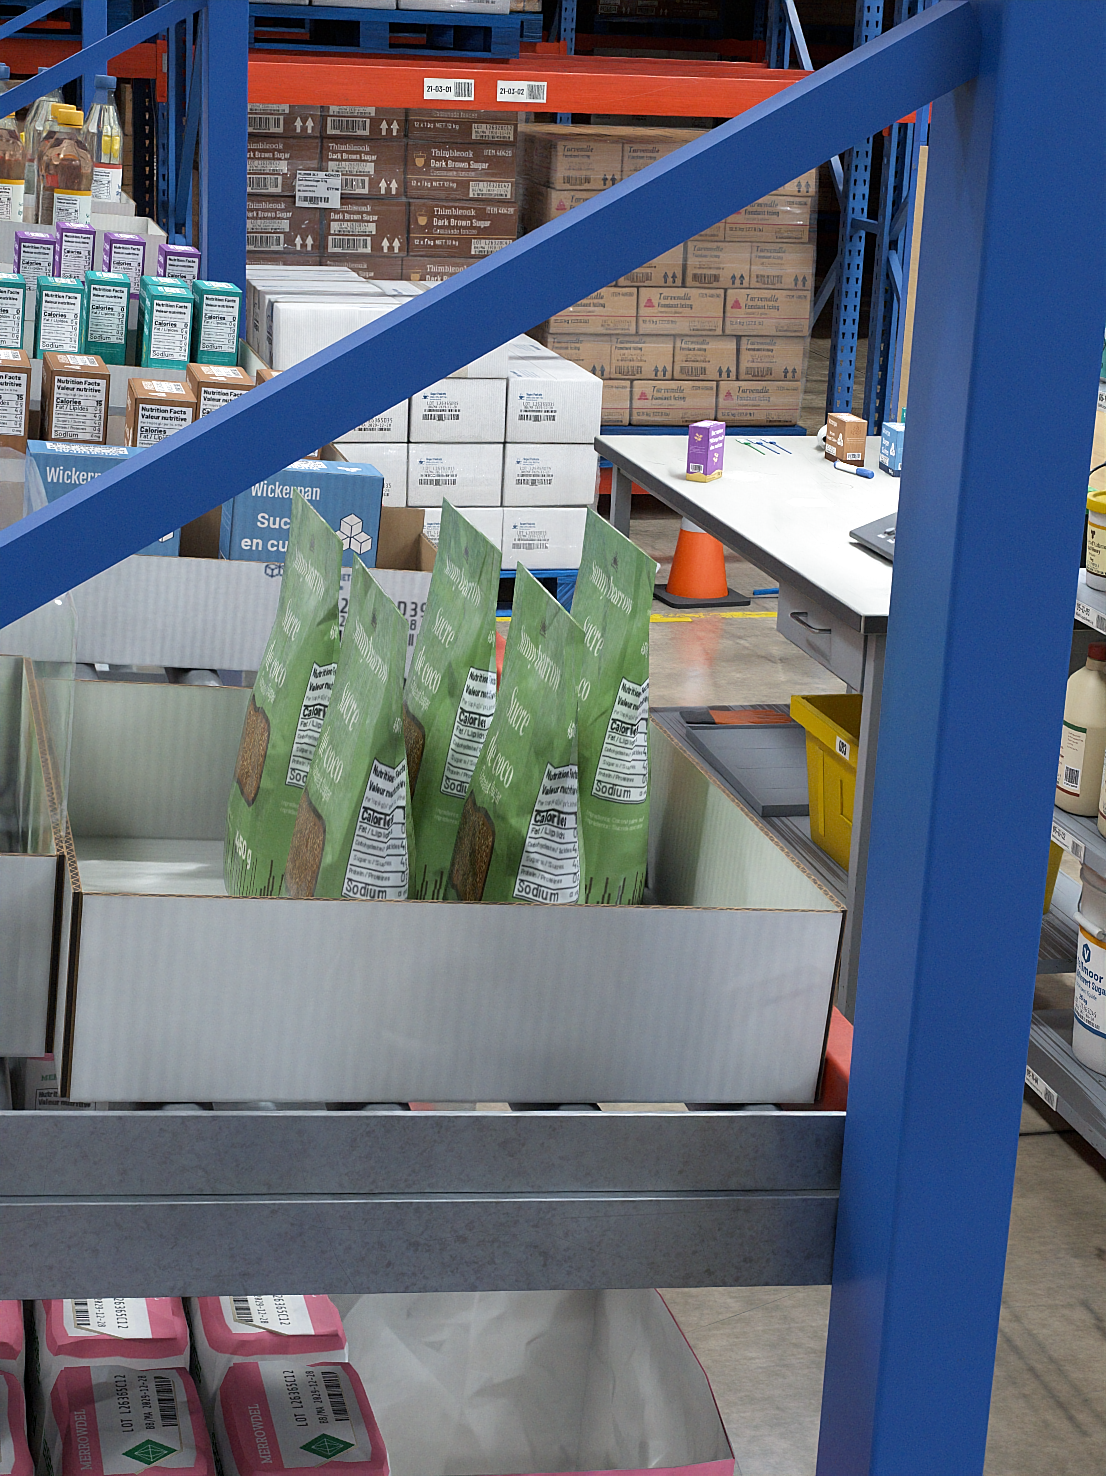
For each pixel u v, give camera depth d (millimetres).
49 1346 1309
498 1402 1514
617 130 9586
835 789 4999
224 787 1341
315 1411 1261
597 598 1289
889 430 5581
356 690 1084
